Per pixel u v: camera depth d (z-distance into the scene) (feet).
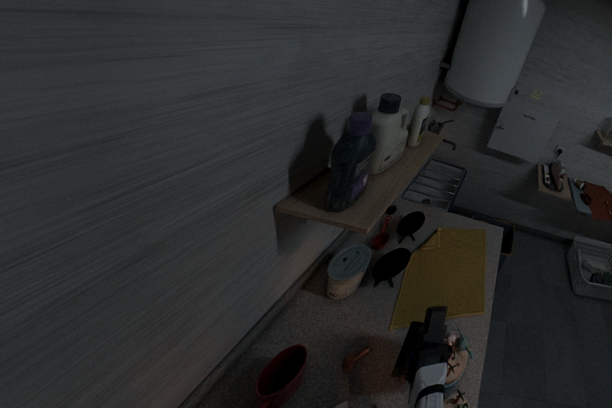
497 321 4.771
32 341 0.787
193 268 1.214
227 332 1.614
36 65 0.610
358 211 1.760
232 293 1.523
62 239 0.764
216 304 1.437
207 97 0.988
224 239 1.319
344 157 1.531
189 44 0.872
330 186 1.610
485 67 3.499
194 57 0.900
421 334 1.774
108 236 0.864
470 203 6.680
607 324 5.629
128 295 0.992
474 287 2.849
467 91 3.627
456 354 2.144
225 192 1.220
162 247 1.044
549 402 4.028
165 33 0.804
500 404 3.777
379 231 2.983
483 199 6.642
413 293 2.548
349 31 1.613
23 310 0.744
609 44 5.156
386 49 2.131
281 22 1.158
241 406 1.596
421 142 2.799
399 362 1.833
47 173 0.689
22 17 0.571
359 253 2.378
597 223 7.126
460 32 3.610
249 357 1.779
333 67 1.601
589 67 5.332
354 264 2.279
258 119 1.237
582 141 6.045
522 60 3.898
